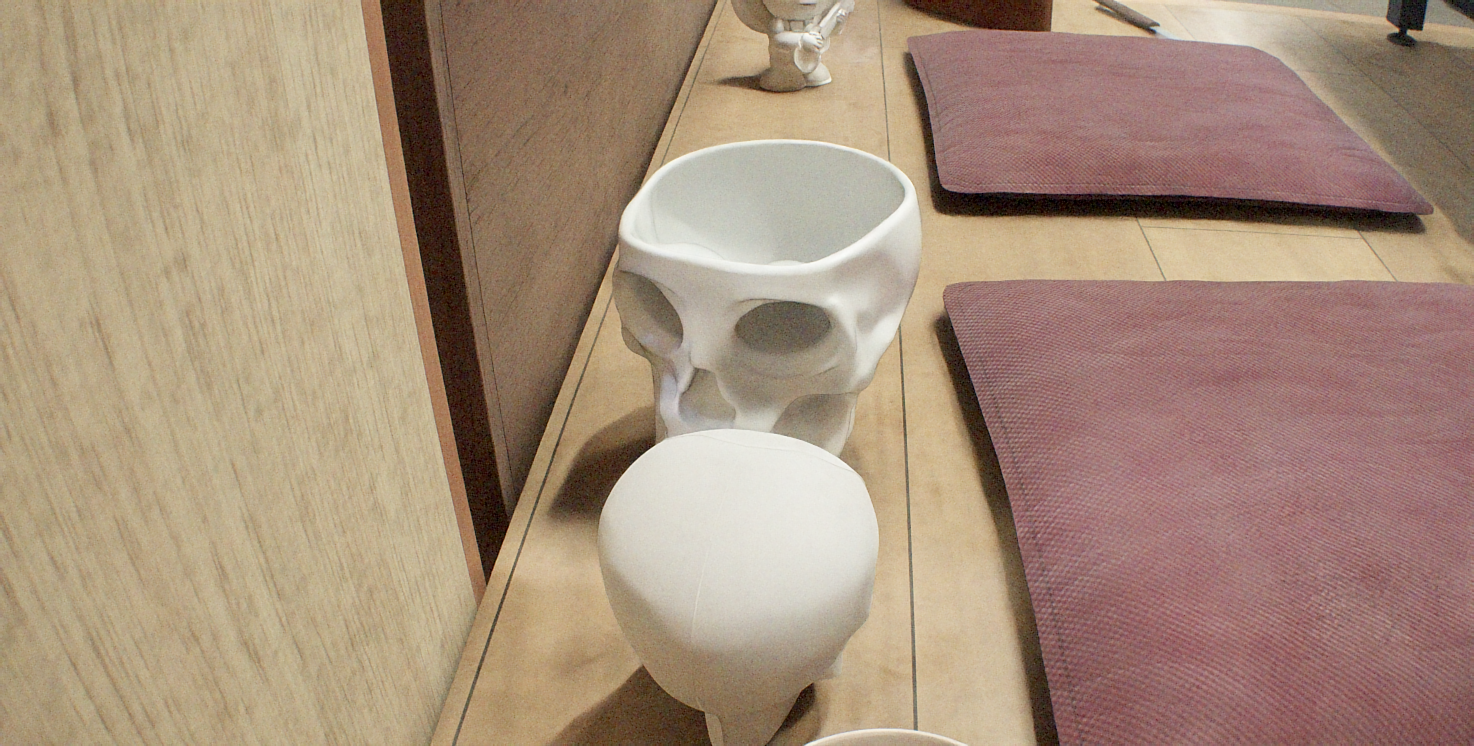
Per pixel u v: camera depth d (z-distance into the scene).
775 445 0.409
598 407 0.668
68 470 0.232
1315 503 0.507
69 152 0.227
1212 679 0.424
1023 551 0.523
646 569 0.385
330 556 0.376
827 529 0.386
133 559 0.258
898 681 0.488
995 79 1.010
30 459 0.218
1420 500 0.504
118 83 0.243
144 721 0.260
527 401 0.627
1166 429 0.558
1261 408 0.571
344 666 0.386
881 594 0.534
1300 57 1.237
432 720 0.475
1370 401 0.576
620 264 0.518
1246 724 0.409
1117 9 1.339
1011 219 0.863
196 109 0.280
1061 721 0.438
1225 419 0.563
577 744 0.464
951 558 0.552
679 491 0.394
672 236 0.602
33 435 0.219
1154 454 0.543
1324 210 0.855
